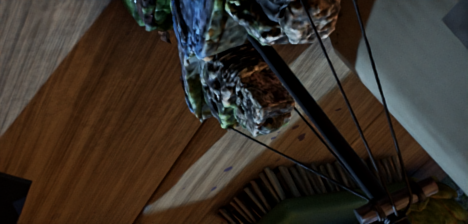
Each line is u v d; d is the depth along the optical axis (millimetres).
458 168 283
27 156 318
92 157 348
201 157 411
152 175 399
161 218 461
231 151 425
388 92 303
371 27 302
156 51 299
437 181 665
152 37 289
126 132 344
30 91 279
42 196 356
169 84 326
